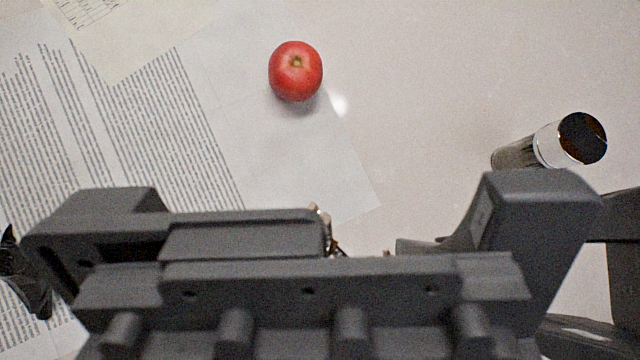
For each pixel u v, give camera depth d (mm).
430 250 117
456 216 416
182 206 377
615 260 159
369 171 410
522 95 452
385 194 409
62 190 364
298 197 395
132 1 403
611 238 115
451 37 452
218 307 60
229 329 57
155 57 397
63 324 346
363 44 434
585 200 67
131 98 387
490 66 453
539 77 460
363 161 411
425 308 59
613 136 461
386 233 402
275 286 56
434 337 60
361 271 54
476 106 441
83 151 372
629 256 149
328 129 411
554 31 474
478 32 458
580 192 67
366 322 58
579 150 320
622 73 478
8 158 362
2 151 362
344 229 396
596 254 432
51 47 384
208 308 60
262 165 395
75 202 75
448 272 53
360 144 414
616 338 126
